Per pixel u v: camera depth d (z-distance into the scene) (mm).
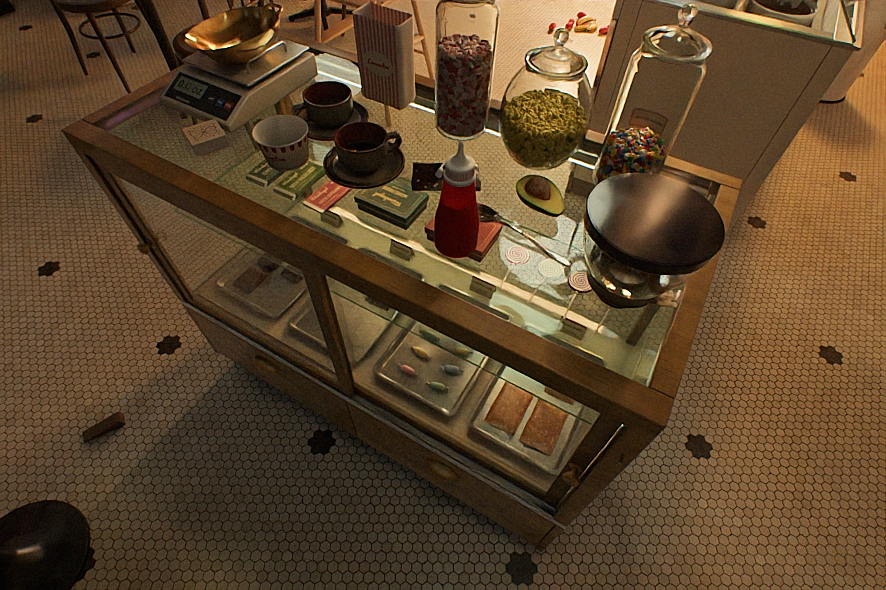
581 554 1371
